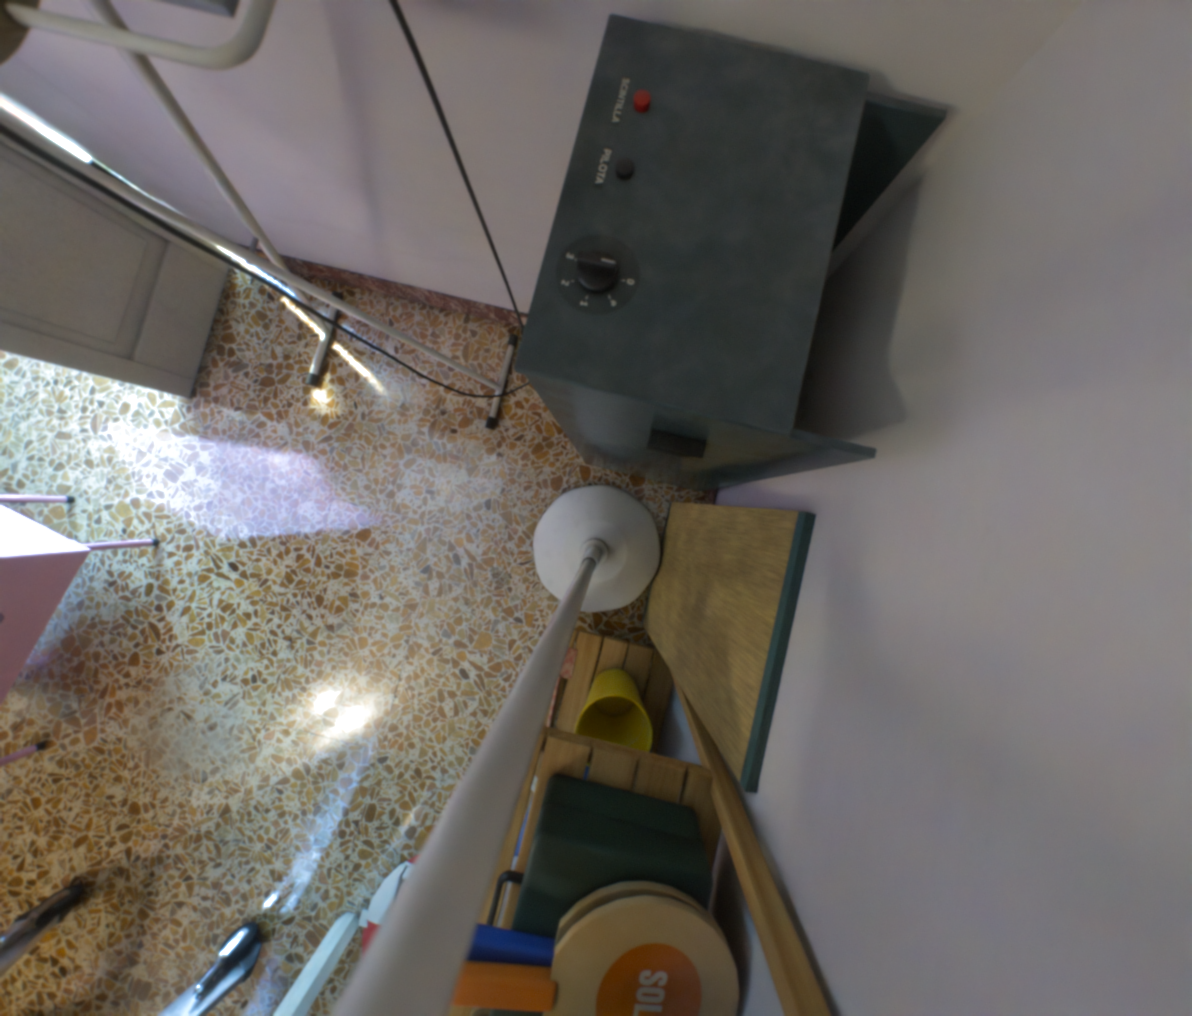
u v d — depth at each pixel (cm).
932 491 29.6
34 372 104.1
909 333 37.0
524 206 60.4
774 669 44.5
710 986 35.9
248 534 101.7
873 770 28.7
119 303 85.9
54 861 96.4
